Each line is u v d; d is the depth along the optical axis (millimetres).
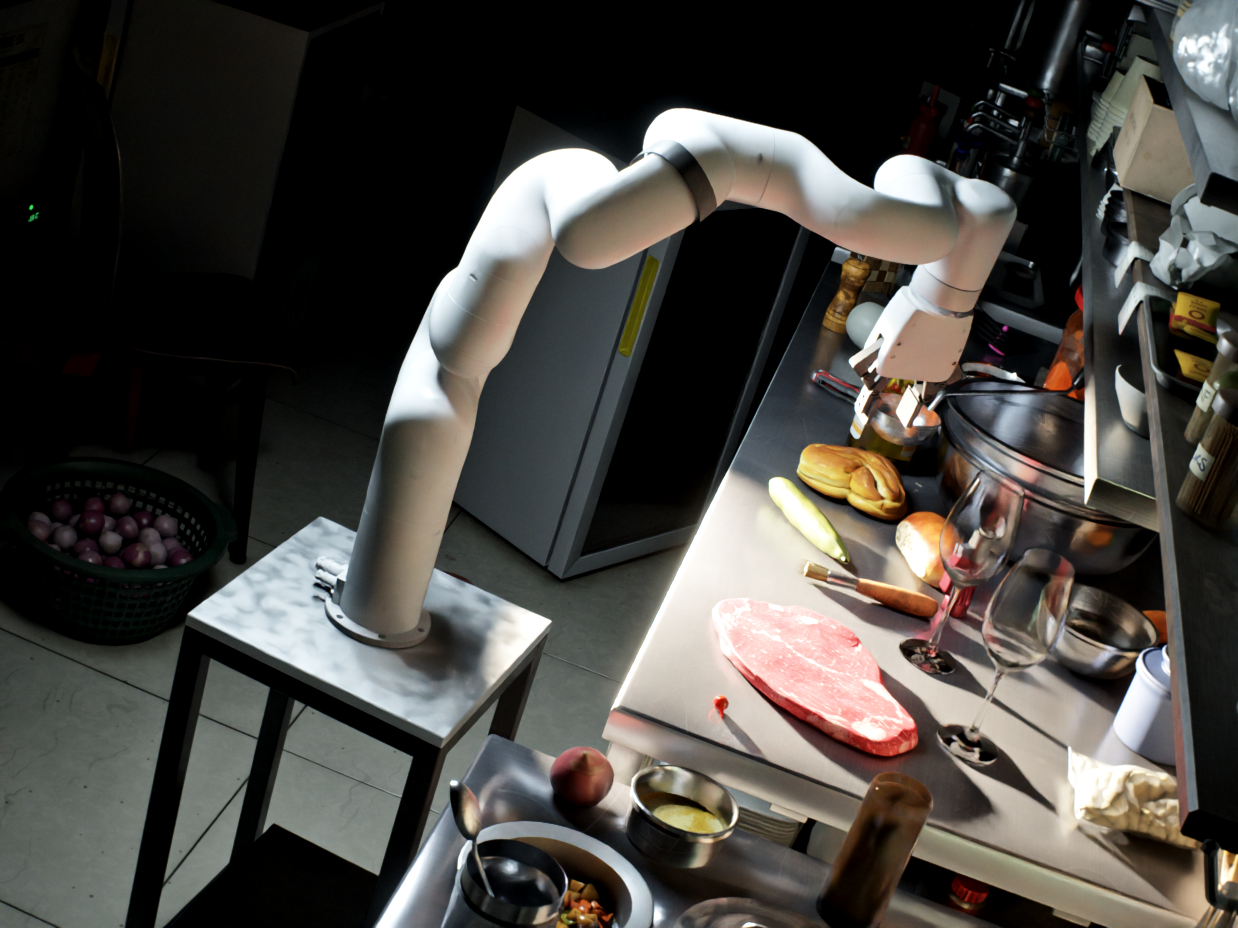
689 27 9251
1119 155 2425
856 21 8938
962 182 1997
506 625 2245
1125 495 1630
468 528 3917
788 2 8900
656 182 1856
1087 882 1775
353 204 4567
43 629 3151
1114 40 3689
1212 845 838
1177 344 1766
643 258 3553
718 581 2129
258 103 3854
